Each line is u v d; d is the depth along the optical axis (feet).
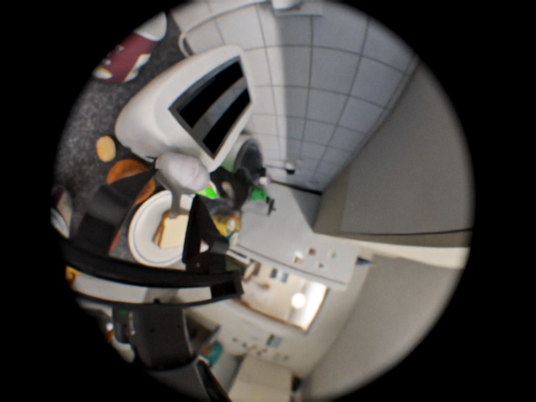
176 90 0.273
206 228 0.327
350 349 1.747
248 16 0.257
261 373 2.106
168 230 0.889
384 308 1.785
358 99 0.604
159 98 0.238
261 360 2.835
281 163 2.047
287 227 2.542
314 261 2.234
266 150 1.816
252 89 0.661
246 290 15.269
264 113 1.122
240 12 0.226
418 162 0.321
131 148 0.439
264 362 2.738
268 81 0.756
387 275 2.360
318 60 0.472
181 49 0.417
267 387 1.401
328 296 3.448
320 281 2.090
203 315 4.064
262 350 3.141
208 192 0.920
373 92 0.487
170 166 0.301
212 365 2.155
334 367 1.554
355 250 2.098
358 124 0.804
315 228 2.219
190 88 0.312
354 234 0.846
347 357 1.555
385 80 0.356
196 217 0.366
